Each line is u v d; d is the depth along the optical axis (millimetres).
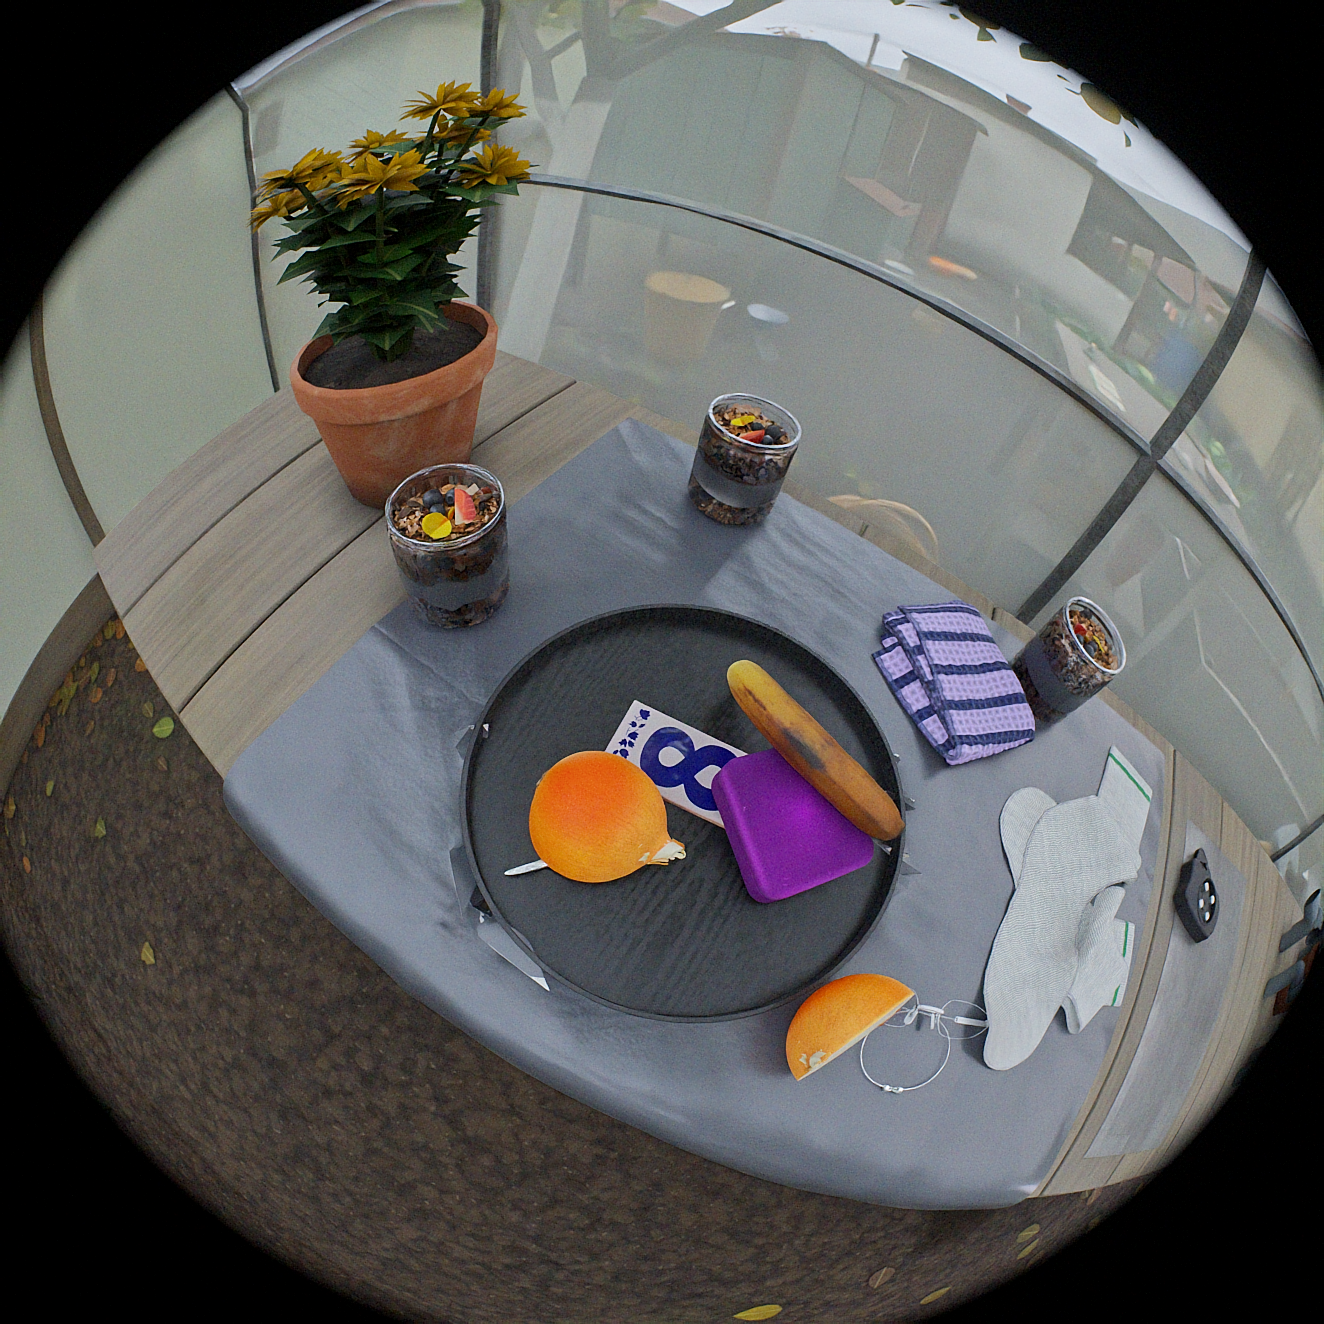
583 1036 294
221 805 944
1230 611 455
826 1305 451
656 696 424
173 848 858
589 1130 761
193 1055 611
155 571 411
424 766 372
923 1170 242
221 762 339
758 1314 447
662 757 393
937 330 502
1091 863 391
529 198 612
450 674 411
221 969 759
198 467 491
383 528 478
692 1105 274
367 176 189
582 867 324
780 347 622
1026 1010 320
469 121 248
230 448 513
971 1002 327
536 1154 714
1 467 426
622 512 527
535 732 394
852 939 346
